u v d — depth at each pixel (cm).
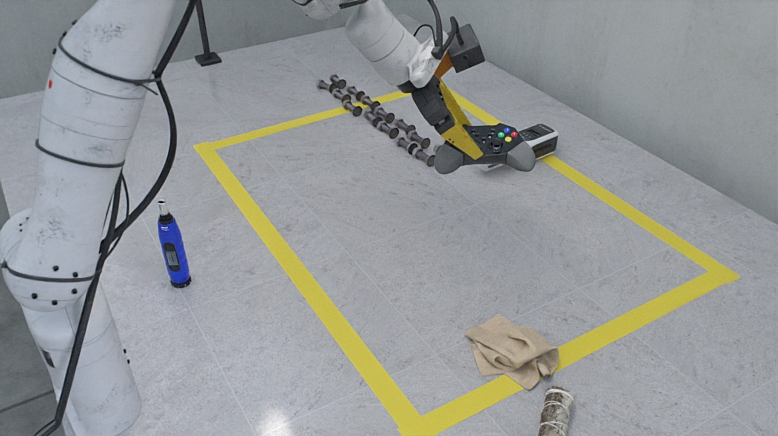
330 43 202.8
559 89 179.1
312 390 98.2
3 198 262.4
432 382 99.4
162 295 114.5
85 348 82.2
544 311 111.2
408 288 115.7
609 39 159.2
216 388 98.6
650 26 148.2
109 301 113.4
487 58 201.4
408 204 135.7
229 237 127.2
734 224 130.0
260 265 120.7
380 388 98.5
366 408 95.7
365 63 191.0
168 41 263.8
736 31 131.5
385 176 144.0
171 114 76.9
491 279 117.5
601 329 107.8
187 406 96.0
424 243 125.6
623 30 154.9
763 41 127.5
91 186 70.8
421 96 100.4
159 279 117.8
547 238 126.7
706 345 105.1
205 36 187.5
